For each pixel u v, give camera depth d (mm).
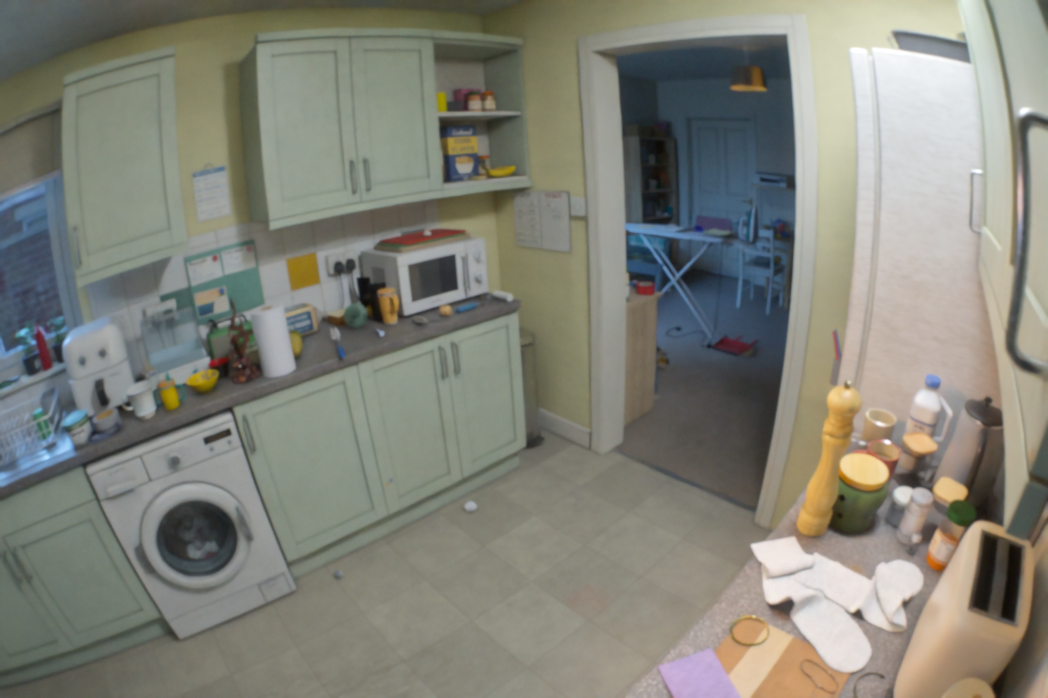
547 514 2363
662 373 3711
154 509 1404
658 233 4114
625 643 1629
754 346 4075
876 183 912
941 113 704
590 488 2524
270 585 1800
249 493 1686
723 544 2039
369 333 2051
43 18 721
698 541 2081
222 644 1593
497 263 2970
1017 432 194
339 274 2295
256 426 1687
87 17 946
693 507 2301
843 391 721
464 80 2473
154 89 1298
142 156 1358
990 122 471
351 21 1979
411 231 2542
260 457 1713
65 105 1056
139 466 1373
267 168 1700
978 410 706
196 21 1500
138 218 1419
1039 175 184
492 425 2460
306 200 1845
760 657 593
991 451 670
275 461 1766
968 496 670
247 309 2074
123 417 1442
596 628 1711
